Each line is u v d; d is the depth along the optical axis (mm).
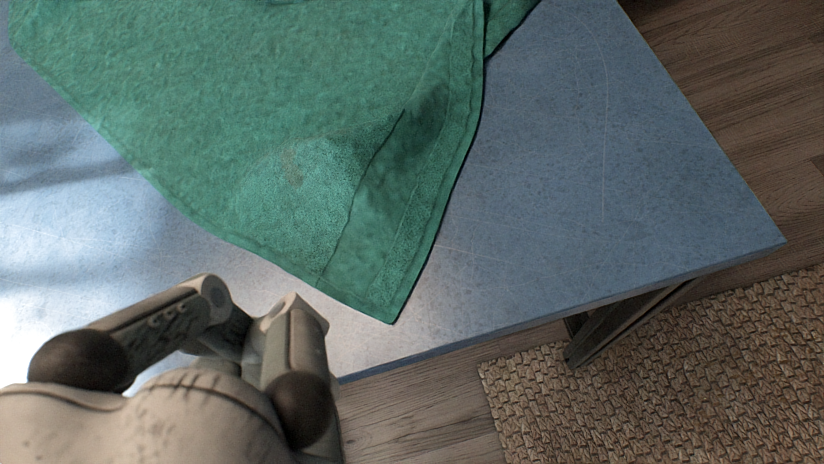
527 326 340
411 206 368
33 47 587
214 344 161
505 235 353
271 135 440
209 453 86
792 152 1110
